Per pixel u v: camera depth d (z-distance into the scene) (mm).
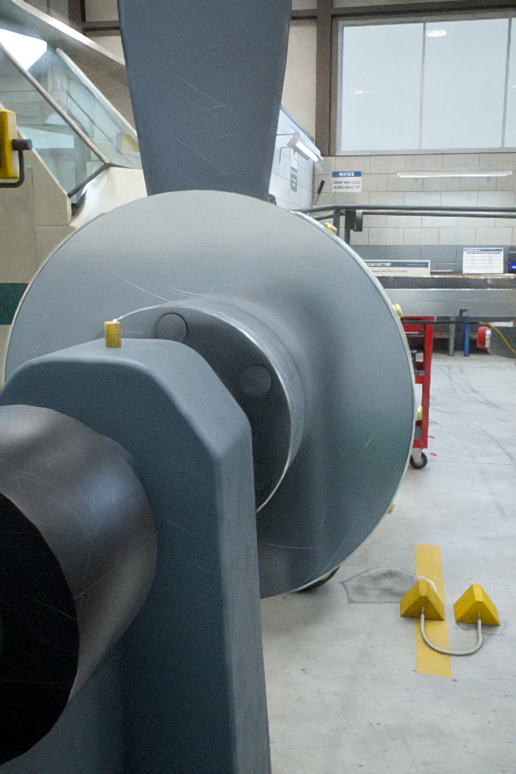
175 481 340
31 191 2116
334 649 2353
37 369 343
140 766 372
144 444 340
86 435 275
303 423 508
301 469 522
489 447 4694
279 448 463
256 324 492
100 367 337
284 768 1819
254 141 537
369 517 519
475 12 8459
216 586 346
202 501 340
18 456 237
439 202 8764
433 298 2069
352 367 502
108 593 240
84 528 235
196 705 360
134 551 263
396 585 2795
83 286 528
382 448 508
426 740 1922
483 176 8620
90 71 3375
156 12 497
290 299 501
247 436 390
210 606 348
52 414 279
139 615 357
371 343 496
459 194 8705
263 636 2430
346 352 501
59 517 227
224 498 342
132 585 262
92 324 532
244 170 534
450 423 5321
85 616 224
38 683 225
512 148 8615
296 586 539
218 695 356
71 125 2254
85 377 339
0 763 233
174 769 369
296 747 1895
